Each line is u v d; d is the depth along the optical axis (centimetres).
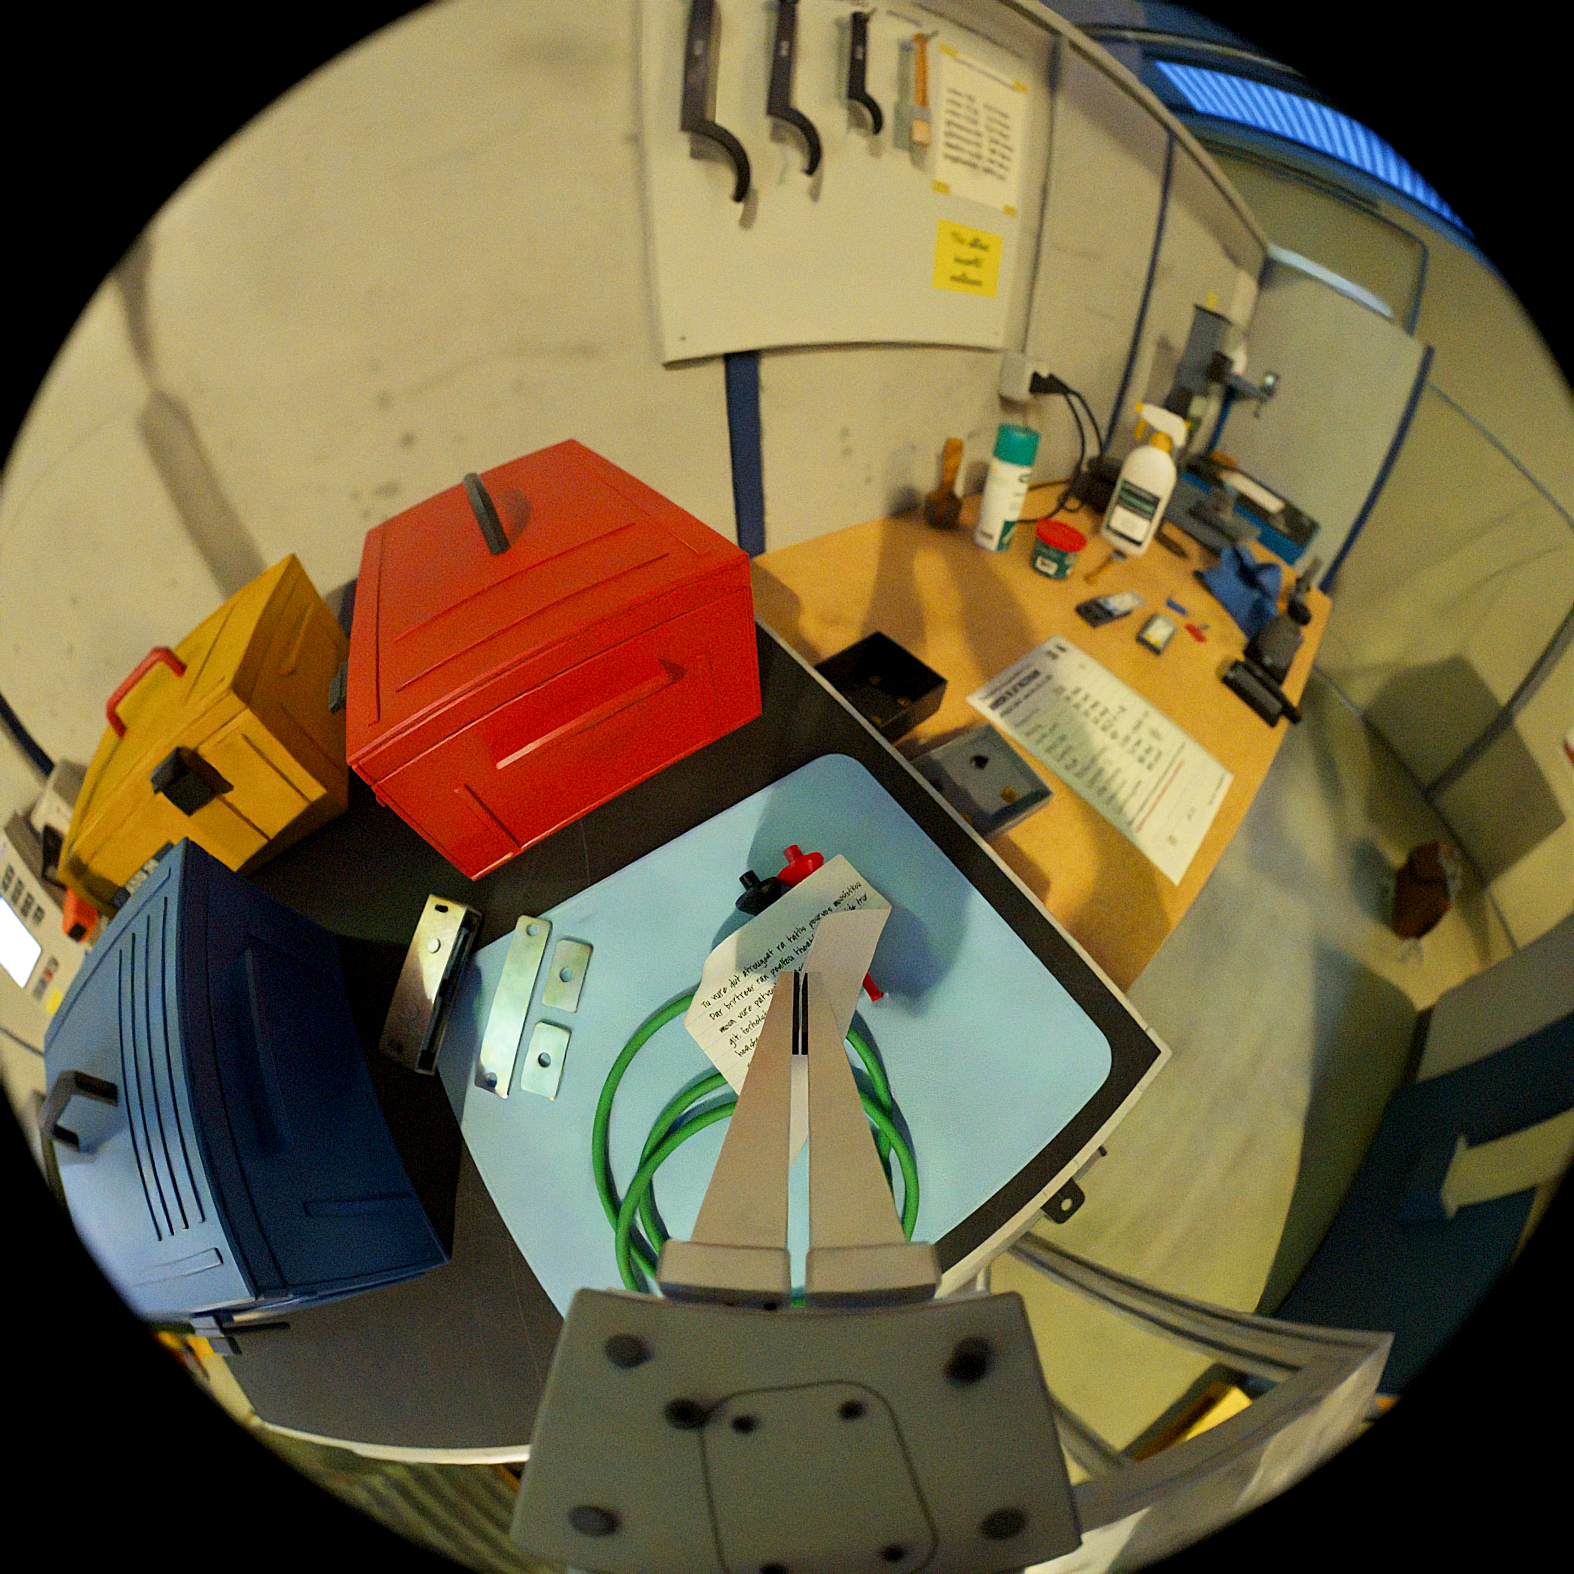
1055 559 65.6
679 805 27.4
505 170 16.5
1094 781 46.9
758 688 29.2
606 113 15.5
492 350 30.7
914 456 71.6
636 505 25.2
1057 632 61.0
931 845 25.8
